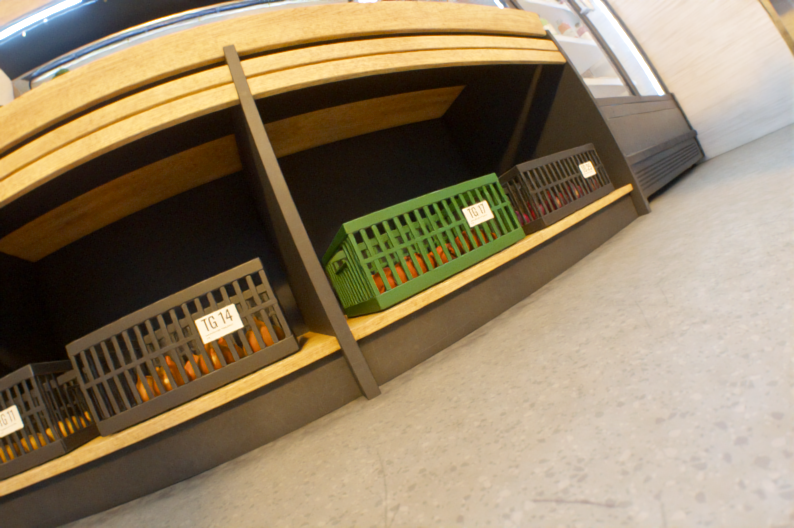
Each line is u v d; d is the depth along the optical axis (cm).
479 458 21.7
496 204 73.5
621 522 10.5
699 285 27.1
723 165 88.9
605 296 41.1
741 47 90.7
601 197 83.1
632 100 110.4
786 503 5.5
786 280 16.8
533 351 36.7
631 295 36.1
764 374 11.9
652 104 118.7
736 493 7.7
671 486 10.6
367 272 55.3
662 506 9.9
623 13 137.3
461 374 41.0
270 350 48.1
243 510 25.7
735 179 58.8
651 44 133.7
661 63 134.6
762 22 74.4
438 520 16.9
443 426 29.4
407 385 46.3
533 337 41.2
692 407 14.2
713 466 9.8
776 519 5.4
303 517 22.1
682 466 11.1
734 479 8.4
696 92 124.8
